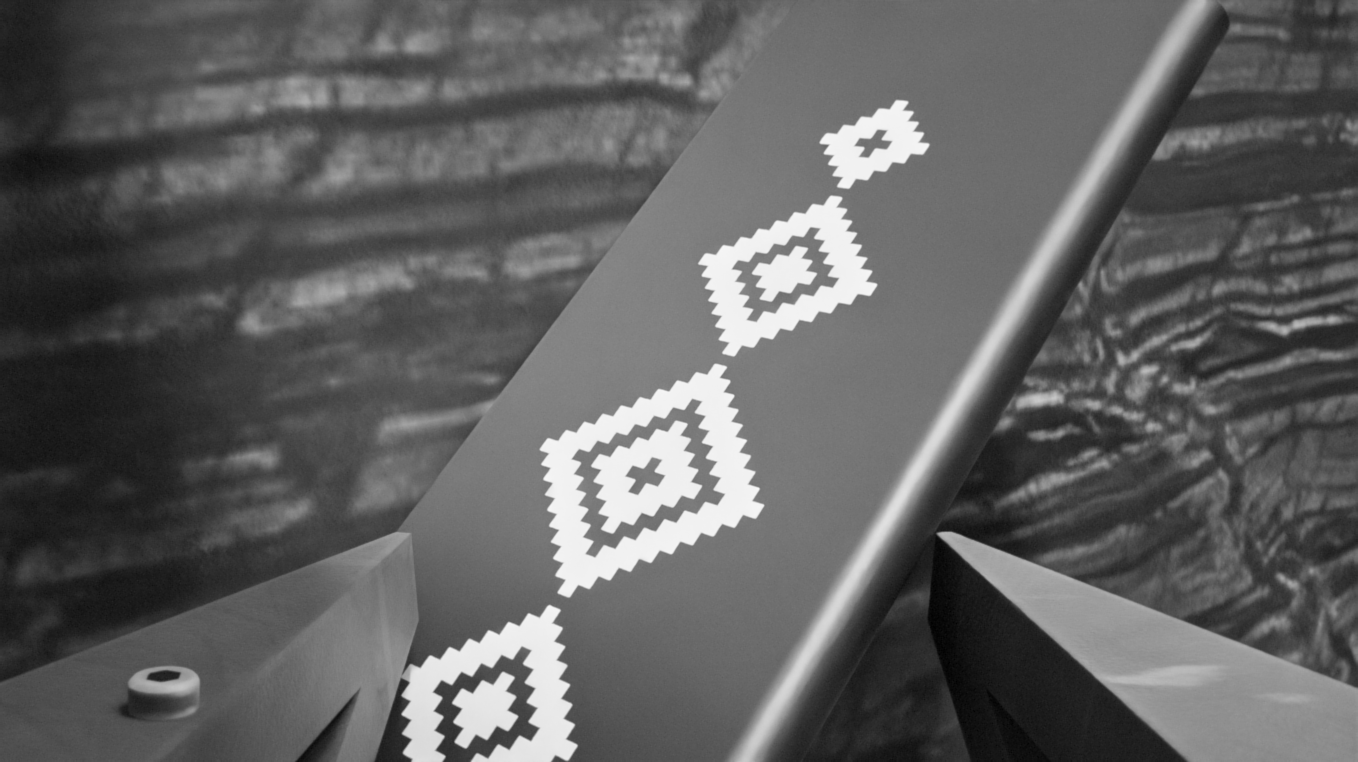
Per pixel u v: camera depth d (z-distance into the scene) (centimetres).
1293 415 27.6
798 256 16.5
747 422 15.2
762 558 14.0
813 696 13.0
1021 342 14.6
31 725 9.3
